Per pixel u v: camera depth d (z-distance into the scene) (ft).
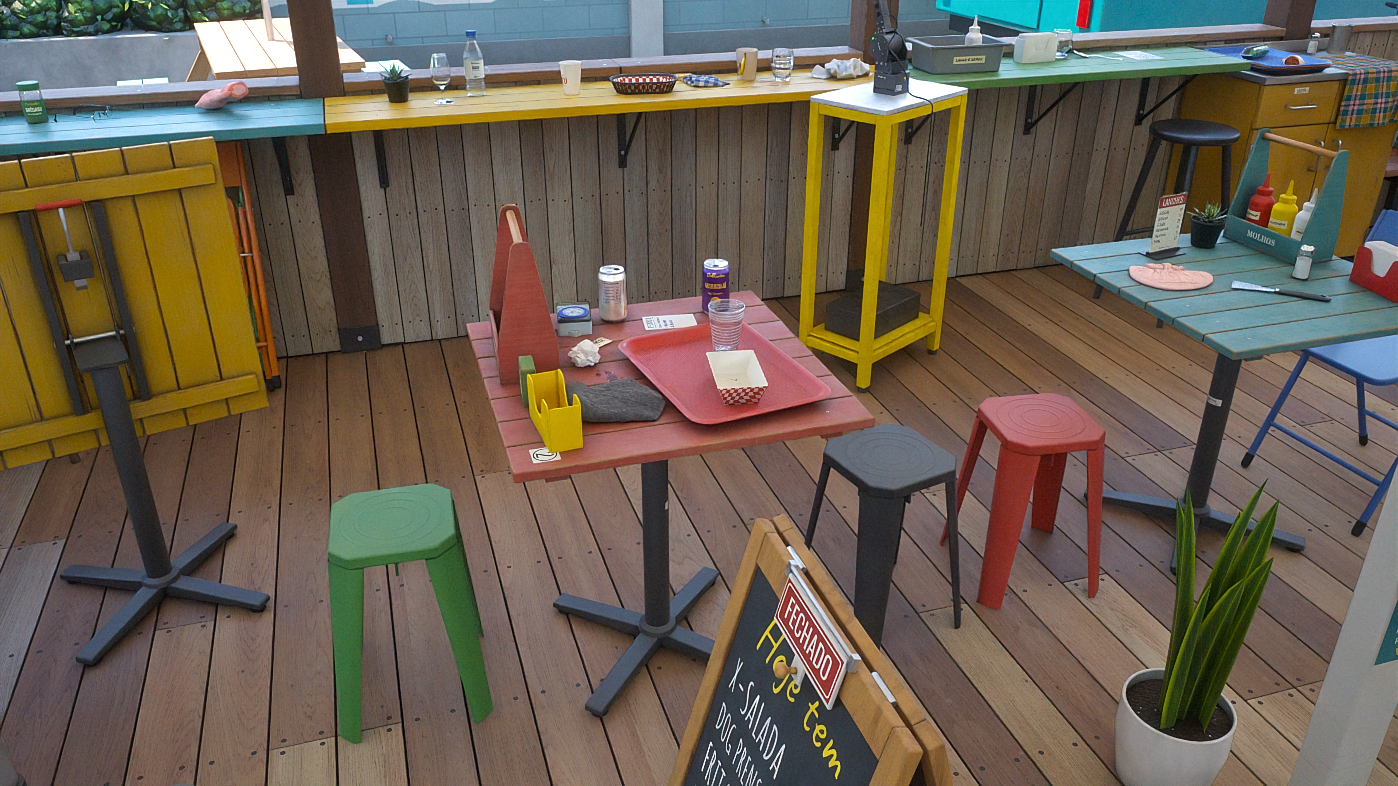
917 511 10.309
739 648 5.041
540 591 9.208
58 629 8.760
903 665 8.386
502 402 7.047
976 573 9.438
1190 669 6.832
